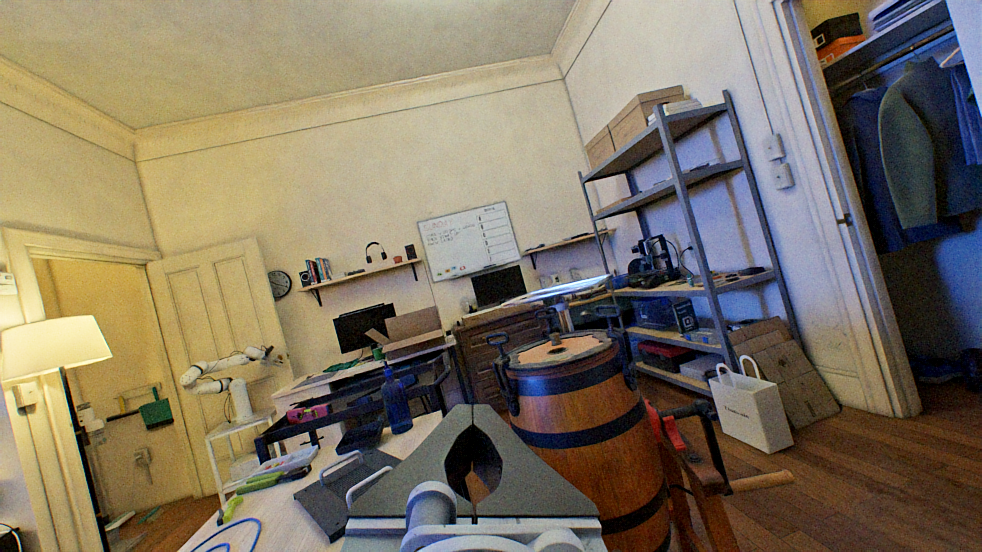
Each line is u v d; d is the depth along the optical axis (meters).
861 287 1.634
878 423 1.625
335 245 3.307
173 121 3.025
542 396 0.916
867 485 1.316
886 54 1.877
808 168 1.705
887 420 1.629
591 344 1.025
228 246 3.000
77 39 2.096
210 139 3.190
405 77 3.288
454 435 0.161
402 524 0.111
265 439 1.191
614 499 0.863
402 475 0.133
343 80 3.096
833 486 1.352
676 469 1.154
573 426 0.880
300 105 3.217
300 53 2.664
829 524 1.205
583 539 0.109
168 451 3.029
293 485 0.933
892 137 1.539
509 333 3.013
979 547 1.013
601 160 2.769
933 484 1.247
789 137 1.742
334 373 2.740
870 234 1.643
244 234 3.207
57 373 2.057
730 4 1.869
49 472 1.891
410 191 3.428
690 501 1.470
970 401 1.605
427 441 0.156
